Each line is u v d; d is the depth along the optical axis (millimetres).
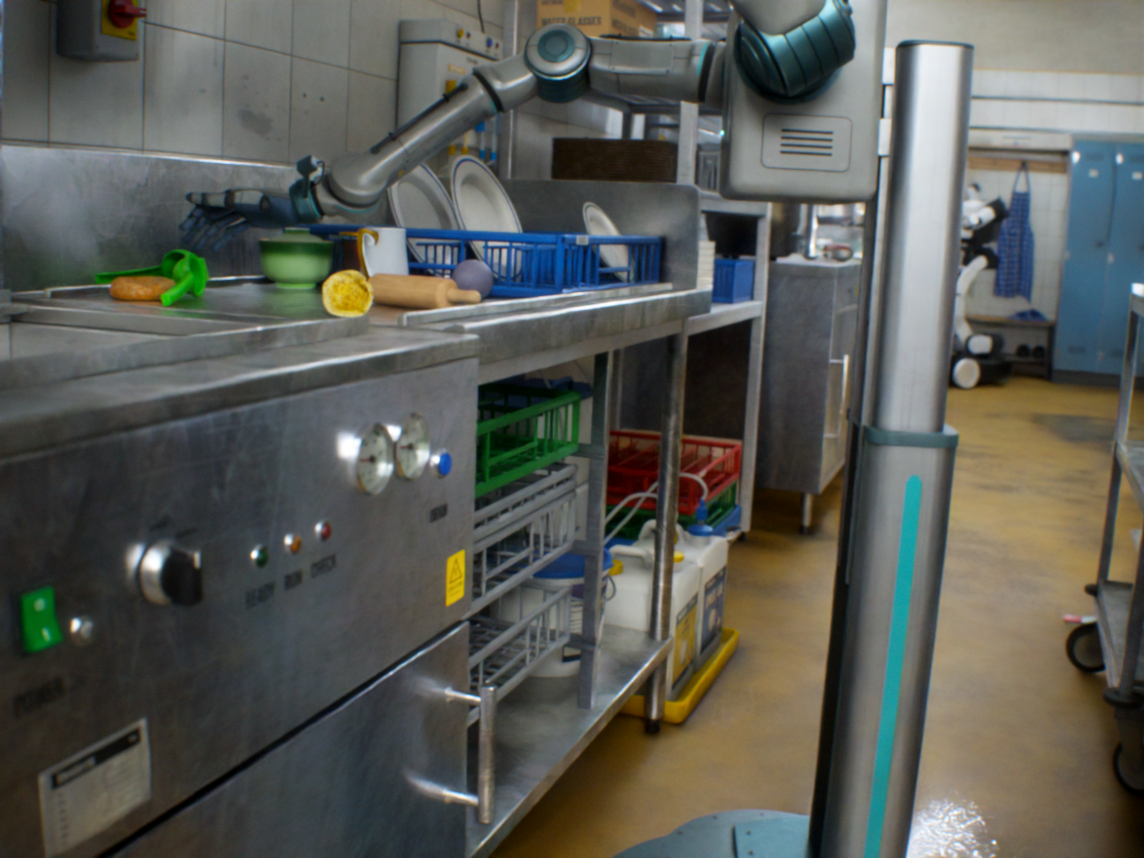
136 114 1742
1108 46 8426
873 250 1376
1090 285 8199
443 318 1331
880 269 1371
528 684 2006
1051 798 2043
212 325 1268
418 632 1147
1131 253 8062
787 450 3798
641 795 2028
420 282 1473
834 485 4627
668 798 2020
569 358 1623
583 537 2724
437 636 1207
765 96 1265
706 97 1569
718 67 1550
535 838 1865
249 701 886
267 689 908
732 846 1601
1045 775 2136
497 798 1595
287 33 2081
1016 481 4843
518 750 1749
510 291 1751
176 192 1780
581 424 2633
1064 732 2333
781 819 1650
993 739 2296
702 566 2538
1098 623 2513
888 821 1425
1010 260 8876
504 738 1788
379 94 2406
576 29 1592
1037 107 8677
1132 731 2038
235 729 871
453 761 1254
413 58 2439
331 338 1128
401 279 1496
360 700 1050
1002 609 3133
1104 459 5433
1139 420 6747
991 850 1859
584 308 1556
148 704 773
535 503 1699
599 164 2839
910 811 1434
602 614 2090
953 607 3139
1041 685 2589
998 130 8809
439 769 1223
